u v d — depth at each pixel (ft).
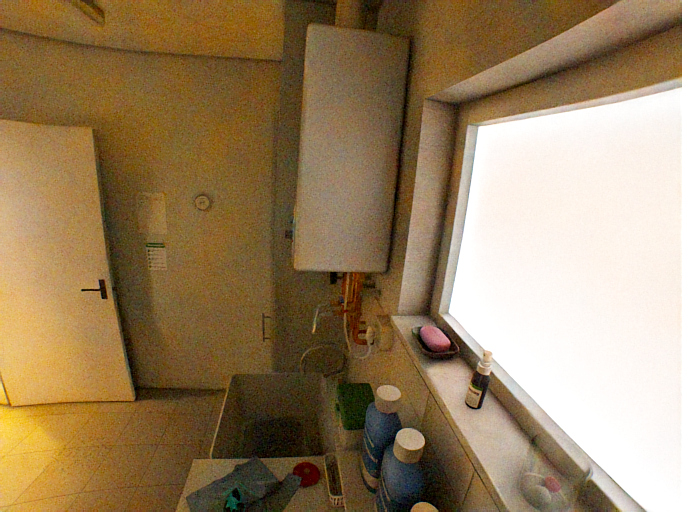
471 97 2.140
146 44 5.447
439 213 2.685
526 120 1.800
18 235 5.886
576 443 1.363
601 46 1.120
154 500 5.250
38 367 6.764
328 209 2.937
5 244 5.893
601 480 1.188
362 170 2.881
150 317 7.501
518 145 1.883
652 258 1.093
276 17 4.274
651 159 1.103
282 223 4.581
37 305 6.354
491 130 2.170
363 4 2.769
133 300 7.304
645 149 1.123
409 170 2.703
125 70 5.869
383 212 3.029
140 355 7.751
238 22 4.471
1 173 5.530
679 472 1.005
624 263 1.198
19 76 5.626
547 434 1.427
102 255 6.318
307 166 2.794
